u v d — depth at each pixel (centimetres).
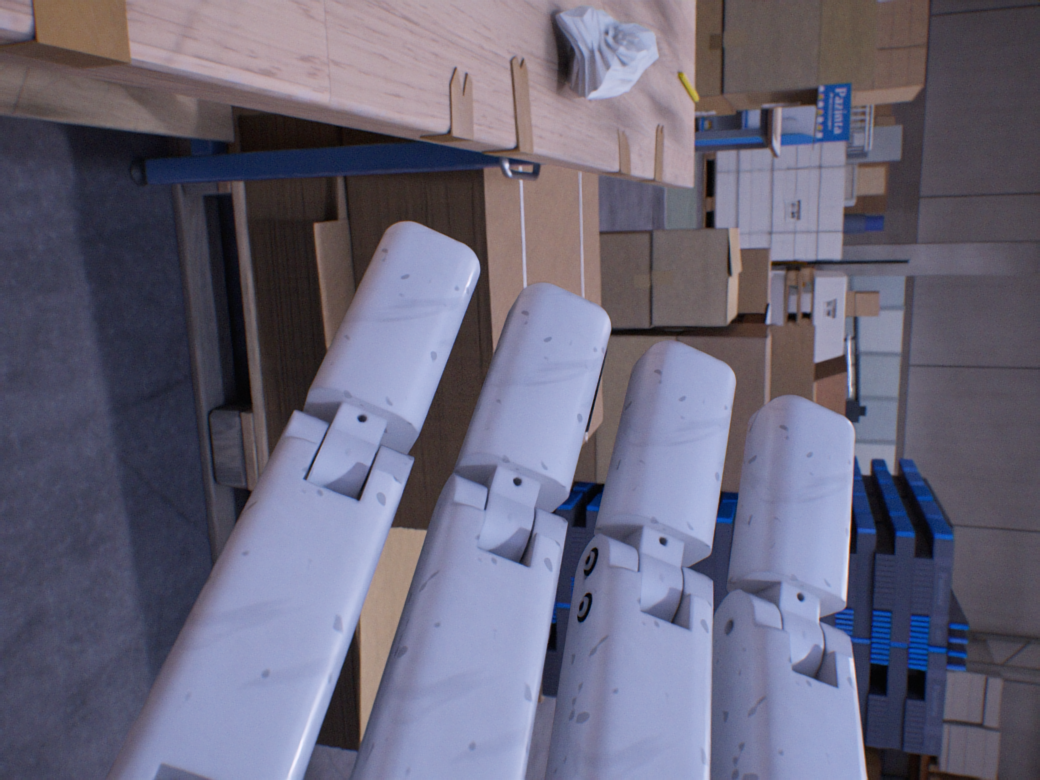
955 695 1246.7
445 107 36.0
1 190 115.4
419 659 8.2
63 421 126.5
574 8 49.9
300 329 144.5
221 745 7.0
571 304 11.4
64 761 128.8
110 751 137.5
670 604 10.0
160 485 146.2
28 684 122.3
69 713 129.4
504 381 10.6
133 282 138.7
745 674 9.9
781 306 881.8
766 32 274.7
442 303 10.7
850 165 1058.0
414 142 120.8
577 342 11.1
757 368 298.0
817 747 9.3
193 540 154.7
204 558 157.8
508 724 8.1
